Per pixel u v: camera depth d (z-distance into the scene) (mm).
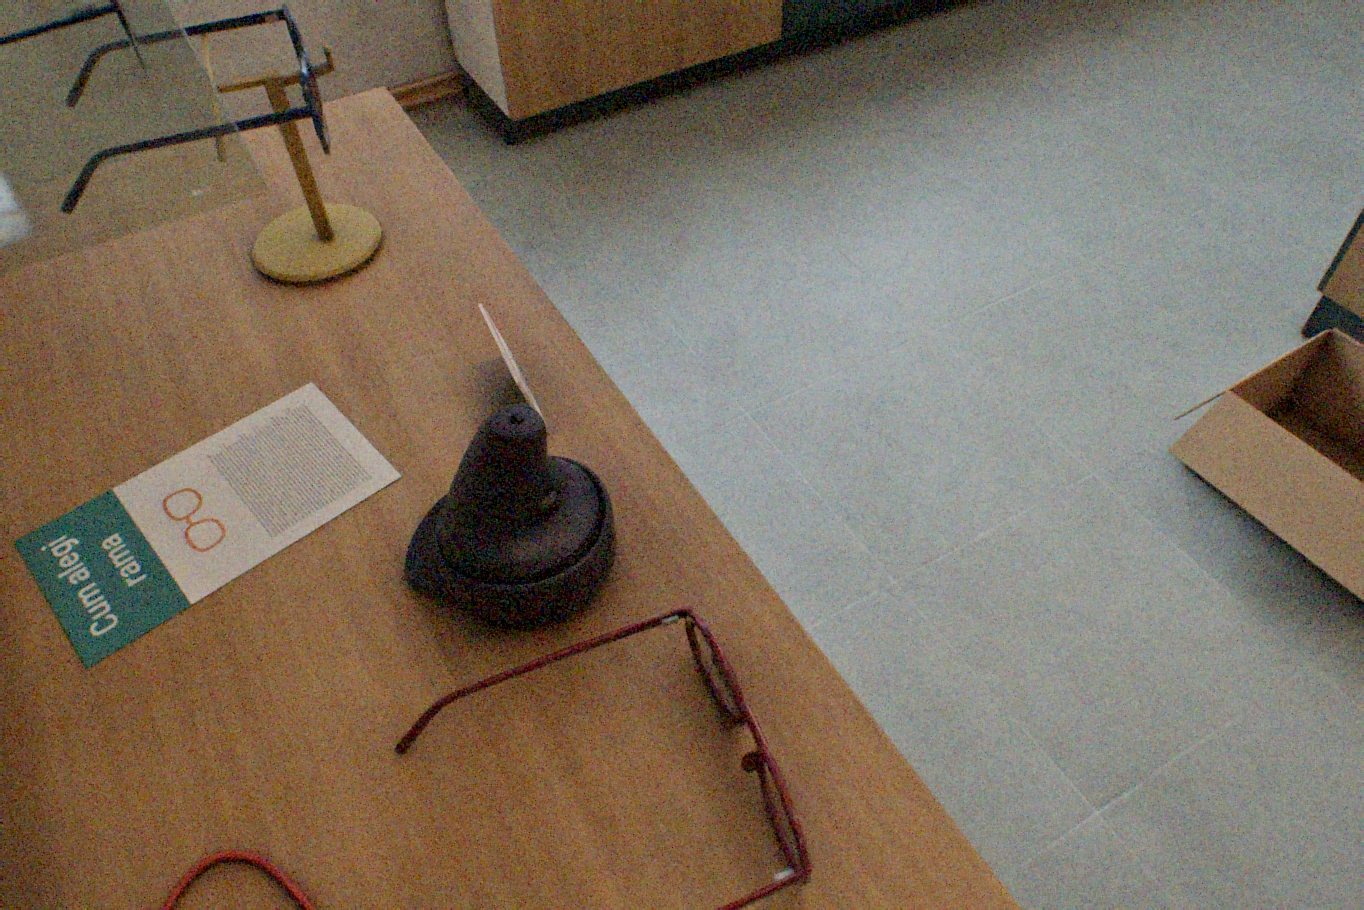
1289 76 2401
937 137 2253
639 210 2089
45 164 2059
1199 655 1376
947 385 1731
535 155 2235
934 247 1988
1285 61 2449
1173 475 1588
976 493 1572
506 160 2224
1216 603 1430
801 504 1564
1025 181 2132
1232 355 1767
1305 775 1261
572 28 2085
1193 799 1243
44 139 2028
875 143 2241
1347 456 1602
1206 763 1274
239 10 2057
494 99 2207
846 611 1433
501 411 418
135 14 1967
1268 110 2302
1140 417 1673
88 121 2048
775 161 2201
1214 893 1169
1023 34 2565
